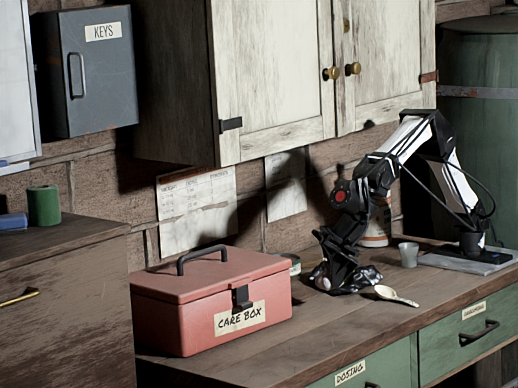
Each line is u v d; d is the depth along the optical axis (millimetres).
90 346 2425
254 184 3145
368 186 2734
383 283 2984
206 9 2566
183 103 2665
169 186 2902
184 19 2610
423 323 2763
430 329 2824
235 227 3096
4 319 2258
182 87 2656
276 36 2729
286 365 2479
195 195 2972
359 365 2626
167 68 2674
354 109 2966
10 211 2568
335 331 2663
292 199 3255
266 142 2734
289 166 3230
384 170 2752
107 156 2754
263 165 3163
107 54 2626
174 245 2938
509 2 3989
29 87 2550
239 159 2673
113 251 2442
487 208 3334
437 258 3136
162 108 2710
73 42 2553
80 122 2592
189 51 2620
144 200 2857
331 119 2902
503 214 3317
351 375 2608
